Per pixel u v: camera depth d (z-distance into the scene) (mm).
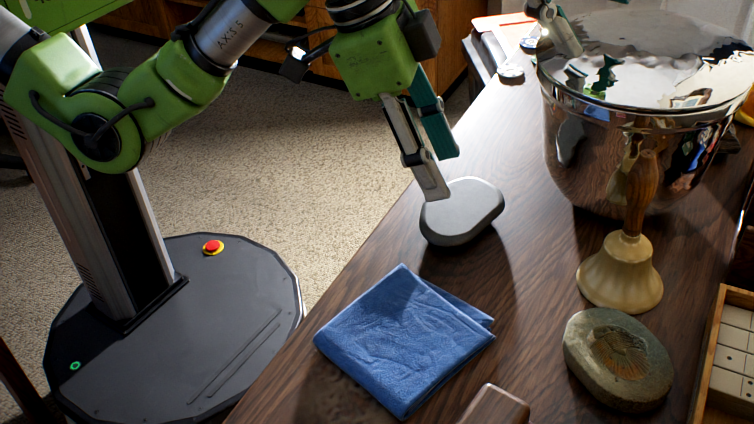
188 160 2263
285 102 2505
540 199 779
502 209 747
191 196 2115
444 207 749
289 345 642
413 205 785
